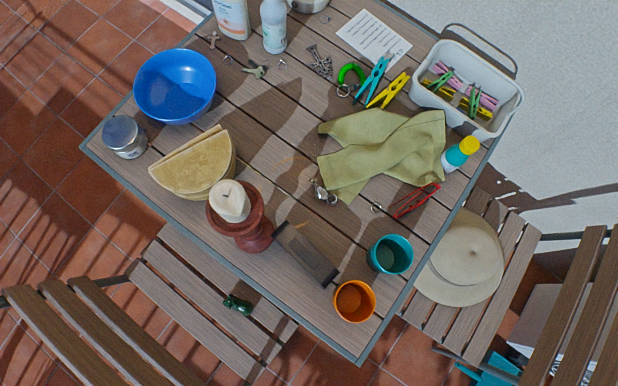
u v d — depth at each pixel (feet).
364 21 2.532
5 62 4.811
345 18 2.530
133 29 5.088
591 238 2.559
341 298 2.026
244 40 2.417
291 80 2.365
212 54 2.371
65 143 4.565
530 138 2.963
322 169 2.196
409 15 2.713
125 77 4.876
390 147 2.190
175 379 2.029
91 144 2.147
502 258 3.067
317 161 2.235
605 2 1.680
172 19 5.178
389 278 2.086
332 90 2.370
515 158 3.306
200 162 1.710
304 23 2.491
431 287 2.925
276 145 2.240
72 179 4.452
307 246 1.859
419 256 2.133
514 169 3.449
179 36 5.109
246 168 2.187
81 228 4.307
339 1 2.567
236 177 2.167
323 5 2.477
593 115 2.343
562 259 4.202
